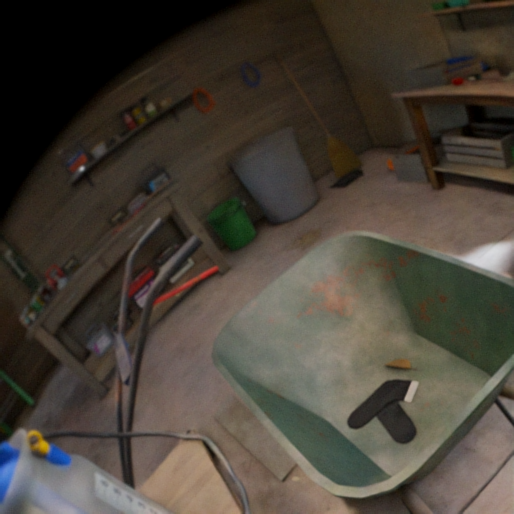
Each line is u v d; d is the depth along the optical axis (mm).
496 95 1492
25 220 1576
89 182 1837
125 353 935
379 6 1756
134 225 1981
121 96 1583
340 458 947
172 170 2292
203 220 2739
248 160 2306
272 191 2579
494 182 2328
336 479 801
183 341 2356
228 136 2432
